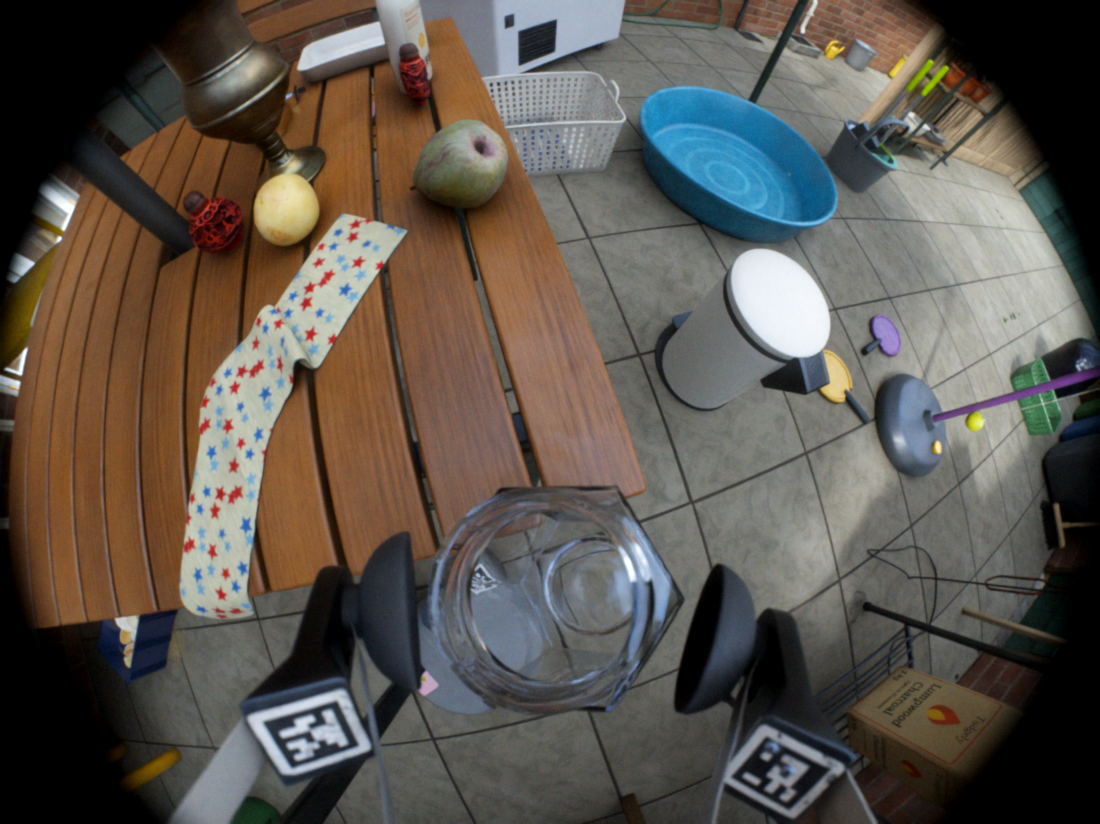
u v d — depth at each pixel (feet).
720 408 3.350
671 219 3.835
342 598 0.231
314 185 0.912
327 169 0.927
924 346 3.769
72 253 0.848
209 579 0.639
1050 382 1.562
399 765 2.462
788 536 3.115
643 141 3.774
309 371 0.800
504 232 0.881
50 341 0.749
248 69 0.494
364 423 0.759
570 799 2.469
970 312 4.093
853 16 4.892
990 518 3.262
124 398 0.728
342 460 0.739
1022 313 4.381
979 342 3.960
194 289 0.835
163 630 2.379
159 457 0.703
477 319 0.822
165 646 2.406
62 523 0.616
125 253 0.847
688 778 2.544
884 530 3.167
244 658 2.563
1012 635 2.686
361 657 0.198
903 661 2.816
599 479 0.759
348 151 0.948
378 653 0.202
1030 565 3.119
